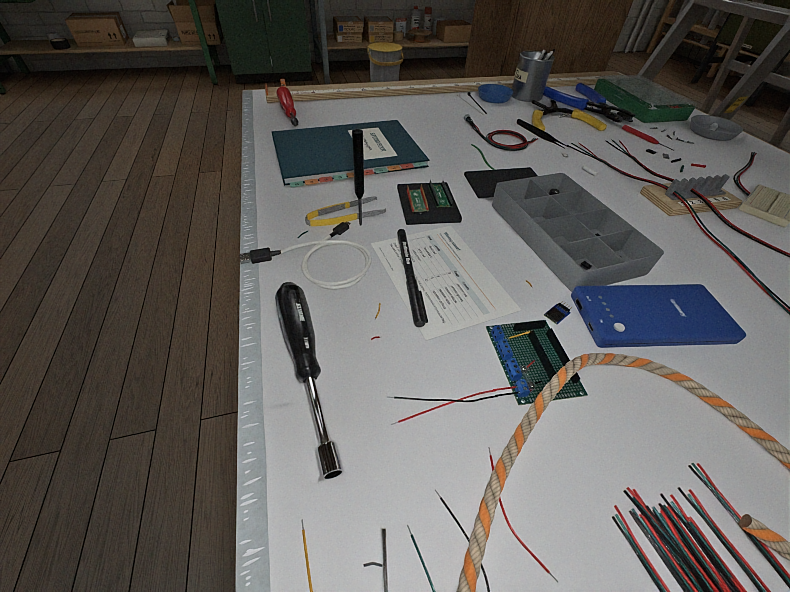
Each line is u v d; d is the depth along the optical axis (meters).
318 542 0.227
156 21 2.896
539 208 0.463
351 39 3.022
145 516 0.879
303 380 0.287
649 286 0.372
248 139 0.595
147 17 2.866
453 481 0.254
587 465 0.265
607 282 0.388
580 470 0.262
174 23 2.933
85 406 1.059
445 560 0.223
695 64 3.800
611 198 0.515
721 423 0.291
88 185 1.839
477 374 0.313
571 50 0.904
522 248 0.431
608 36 0.904
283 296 0.330
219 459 0.974
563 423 0.286
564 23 0.855
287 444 0.267
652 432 0.284
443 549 0.227
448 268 0.402
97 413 1.046
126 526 0.864
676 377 0.308
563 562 0.225
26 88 2.671
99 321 1.267
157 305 1.326
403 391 0.299
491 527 0.236
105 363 1.157
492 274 0.399
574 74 0.864
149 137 2.220
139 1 2.792
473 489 0.251
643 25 3.883
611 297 0.359
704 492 0.255
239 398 0.289
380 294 0.372
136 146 2.136
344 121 0.659
